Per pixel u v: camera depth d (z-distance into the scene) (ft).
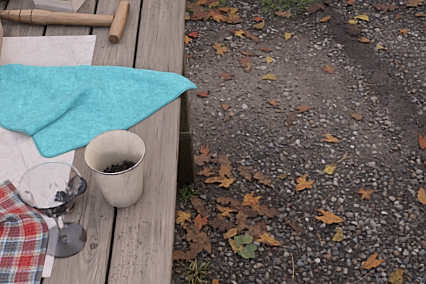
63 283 3.585
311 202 7.300
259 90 8.487
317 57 8.873
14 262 3.670
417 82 8.500
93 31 5.001
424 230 7.006
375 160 7.661
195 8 9.632
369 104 8.248
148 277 3.588
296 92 8.446
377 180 7.467
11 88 4.597
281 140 7.916
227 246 6.958
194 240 6.987
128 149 3.902
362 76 8.603
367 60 8.786
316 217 7.124
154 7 5.173
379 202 7.274
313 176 7.541
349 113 8.175
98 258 3.679
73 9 5.116
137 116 4.380
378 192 7.364
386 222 7.097
